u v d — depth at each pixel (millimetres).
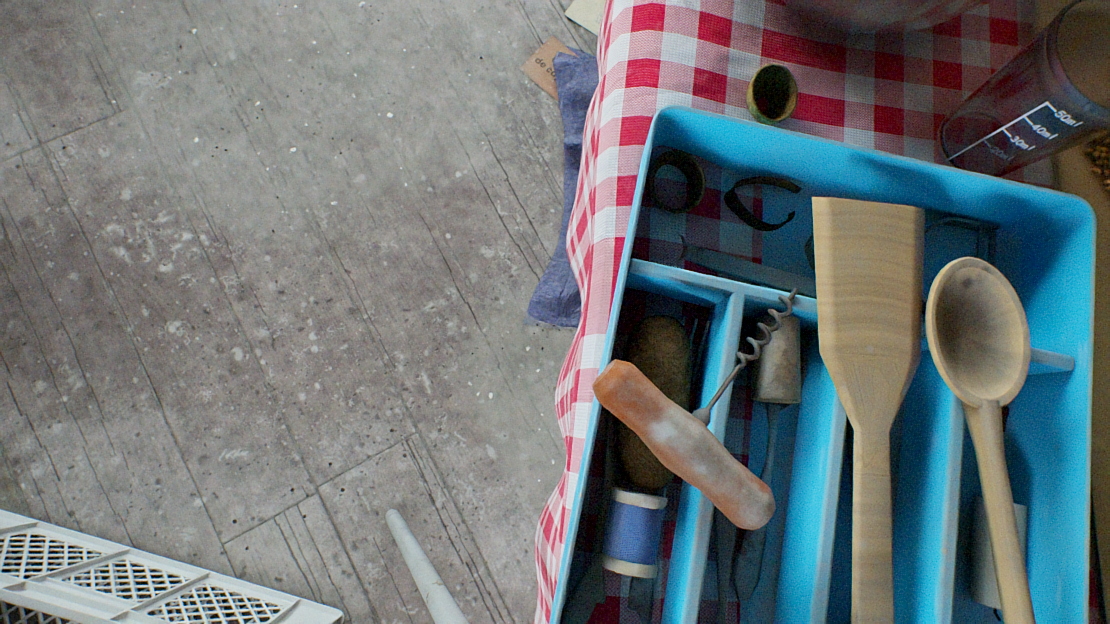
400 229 1104
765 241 326
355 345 1056
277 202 1098
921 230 287
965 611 295
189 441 1007
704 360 301
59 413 1003
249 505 994
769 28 350
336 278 1077
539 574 550
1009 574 251
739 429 304
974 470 309
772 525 297
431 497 1014
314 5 1182
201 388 1026
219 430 1014
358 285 1078
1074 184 344
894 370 273
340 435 1025
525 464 1036
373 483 1013
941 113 352
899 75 355
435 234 1107
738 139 305
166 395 1019
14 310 1031
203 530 981
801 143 298
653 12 339
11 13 1135
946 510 268
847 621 290
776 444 305
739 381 309
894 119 349
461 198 1124
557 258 1111
